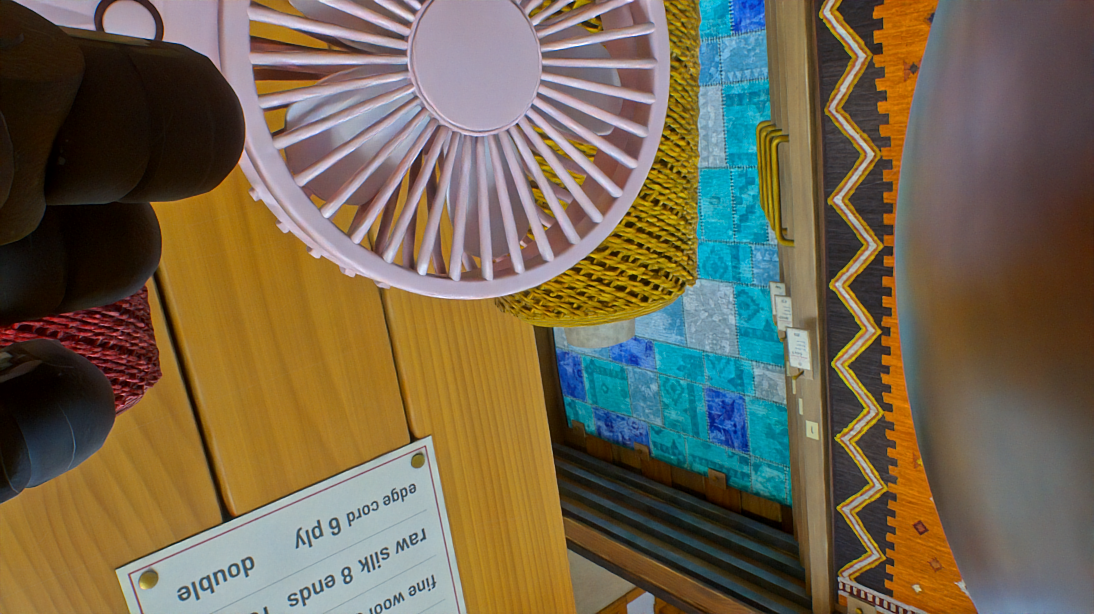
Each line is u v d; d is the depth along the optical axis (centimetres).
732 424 254.4
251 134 16.6
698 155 32.4
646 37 21.0
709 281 243.1
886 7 145.9
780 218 178.0
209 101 7.1
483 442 52.8
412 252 22.1
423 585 51.5
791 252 188.0
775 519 255.0
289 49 19.0
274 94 16.7
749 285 232.2
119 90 6.4
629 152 21.5
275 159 16.9
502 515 54.7
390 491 49.0
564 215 20.4
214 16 16.5
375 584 49.4
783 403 235.9
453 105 18.5
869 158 156.8
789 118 167.3
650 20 20.7
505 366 52.9
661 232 30.8
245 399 42.9
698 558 246.7
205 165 7.2
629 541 255.5
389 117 17.9
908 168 6.2
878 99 151.9
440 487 51.2
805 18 158.3
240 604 44.4
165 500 41.2
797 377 179.2
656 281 31.3
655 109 21.1
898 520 177.1
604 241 30.2
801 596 218.1
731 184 226.6
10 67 5.5
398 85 18.9
